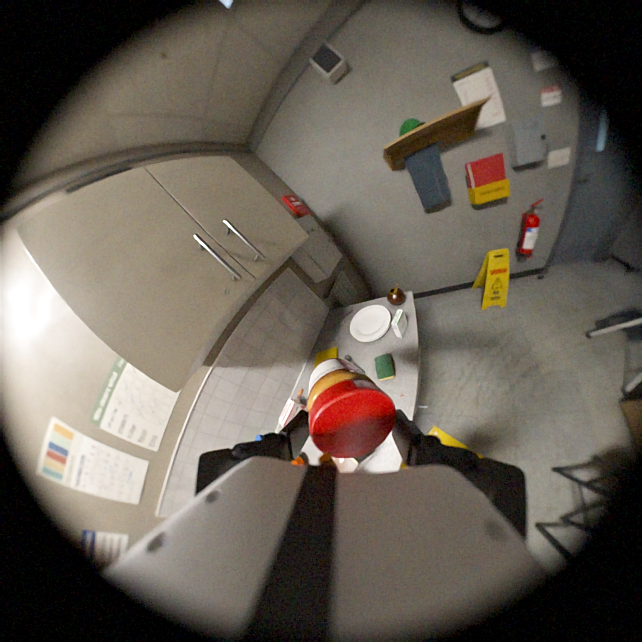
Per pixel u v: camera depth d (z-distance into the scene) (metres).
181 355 0.136
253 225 0.286
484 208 0.299
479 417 0.312
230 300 0.236
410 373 0.316
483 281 0.675
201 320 0.180
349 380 0.086
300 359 0.677
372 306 0.602
